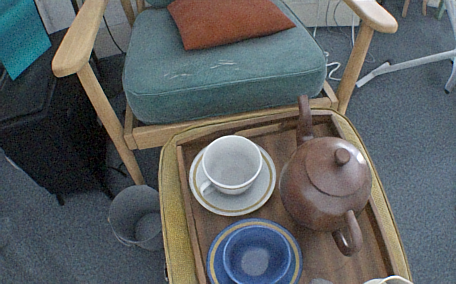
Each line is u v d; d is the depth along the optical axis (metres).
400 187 0.901
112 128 0.643
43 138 0.605
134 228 0.852
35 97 0.553
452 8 0.666
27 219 0.858
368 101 1.133
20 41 0.564
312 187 0.356
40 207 0.890
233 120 0.569
